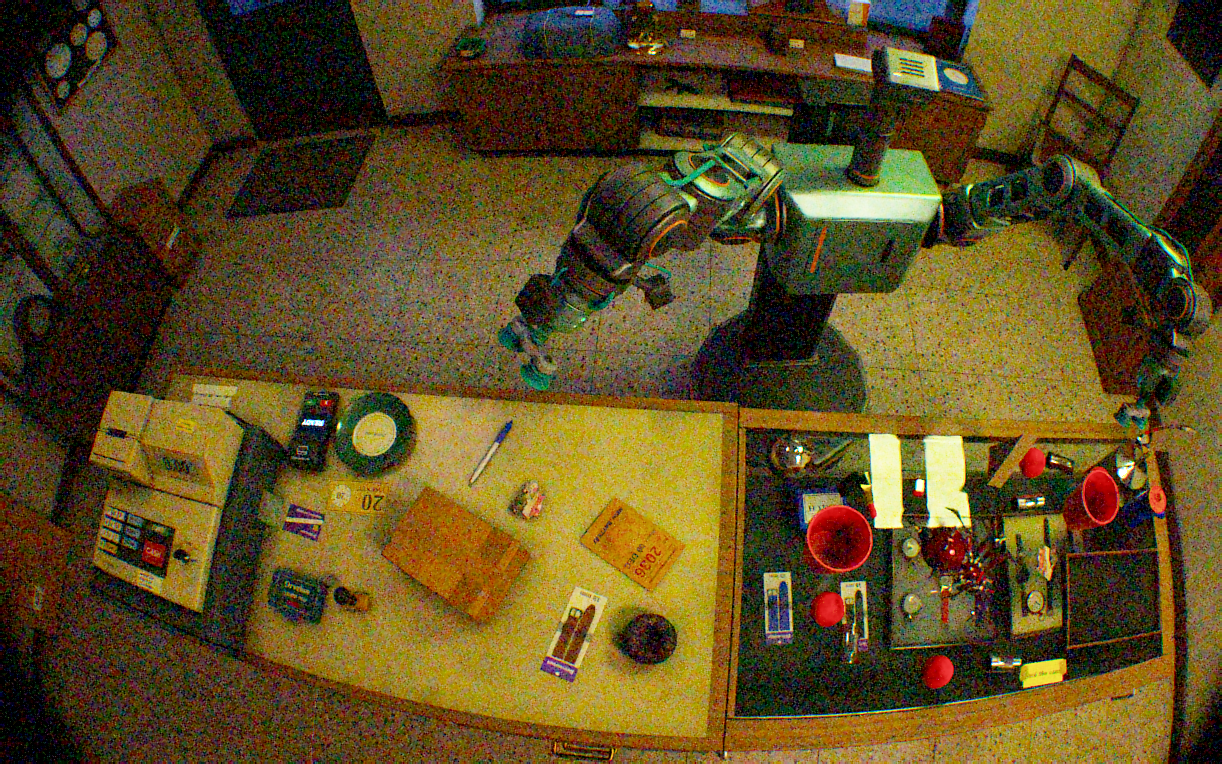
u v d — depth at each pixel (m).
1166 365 0.578
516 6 2.498
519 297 0.561
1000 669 0.839
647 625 0.912
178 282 2.506
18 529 1.548
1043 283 2.392
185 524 0.892
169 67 2.410
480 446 1.113
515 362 2.267
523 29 2.420
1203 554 1.502
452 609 0.969
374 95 2.832
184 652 1.703
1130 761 1.335
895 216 1.087
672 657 0.925
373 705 1.671
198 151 2.885
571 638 0.944
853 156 1.056
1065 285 2.387
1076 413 2.074
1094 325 2.197
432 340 2.326
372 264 2.529
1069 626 0.875
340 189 2.777
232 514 0.932
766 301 1.653
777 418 1.122
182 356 2.348
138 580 0.832
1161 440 0.898
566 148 2.705
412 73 2.692
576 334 2.316
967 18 2.157
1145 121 1.894
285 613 0.938
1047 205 0.870
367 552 1.016
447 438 1.122
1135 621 0.852
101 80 1.898
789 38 2.335
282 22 2.353
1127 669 0.810
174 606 0.840
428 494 0.981
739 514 1.039
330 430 1.120
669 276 0.616
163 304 2.407
